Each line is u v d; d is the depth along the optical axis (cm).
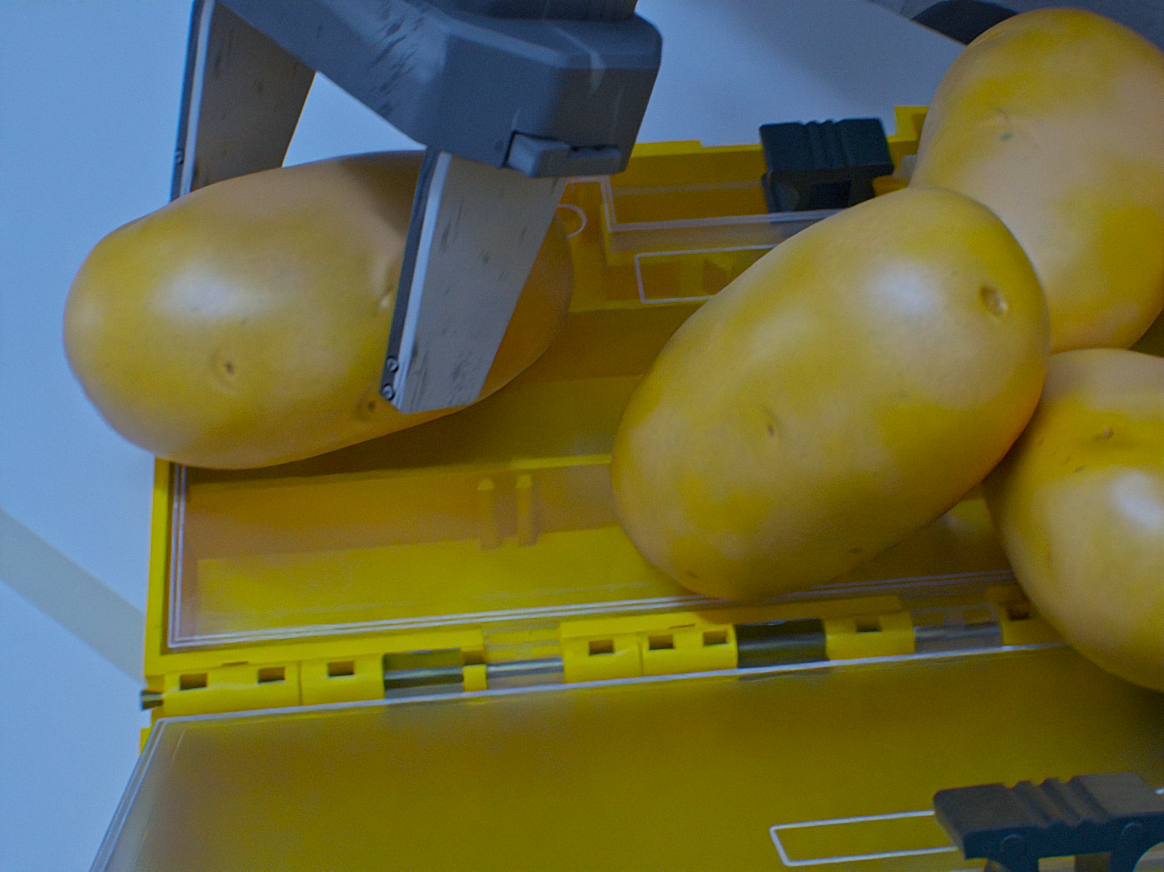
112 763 44.0
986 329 36.6
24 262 53.7
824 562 40.0
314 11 39.5
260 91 45.7
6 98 58.0
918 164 47.3
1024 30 48.5
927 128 48.5
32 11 60.6
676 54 60.1
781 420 37.9
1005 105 46.6
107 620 46.4
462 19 37.3
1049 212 44.6
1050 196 44.8
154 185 55.8
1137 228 45.0
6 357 51.5
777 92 59.1
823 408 37.2
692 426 39.6
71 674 45.4
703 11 61.5
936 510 38.5
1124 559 35.3
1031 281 37.5
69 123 57.4
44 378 51.1
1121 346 45.3
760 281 39.0
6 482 48.9
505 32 37.4
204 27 44.0
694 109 58.5
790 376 37.6
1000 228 37.8
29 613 46.5
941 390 36.5
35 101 57.9
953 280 36.6
